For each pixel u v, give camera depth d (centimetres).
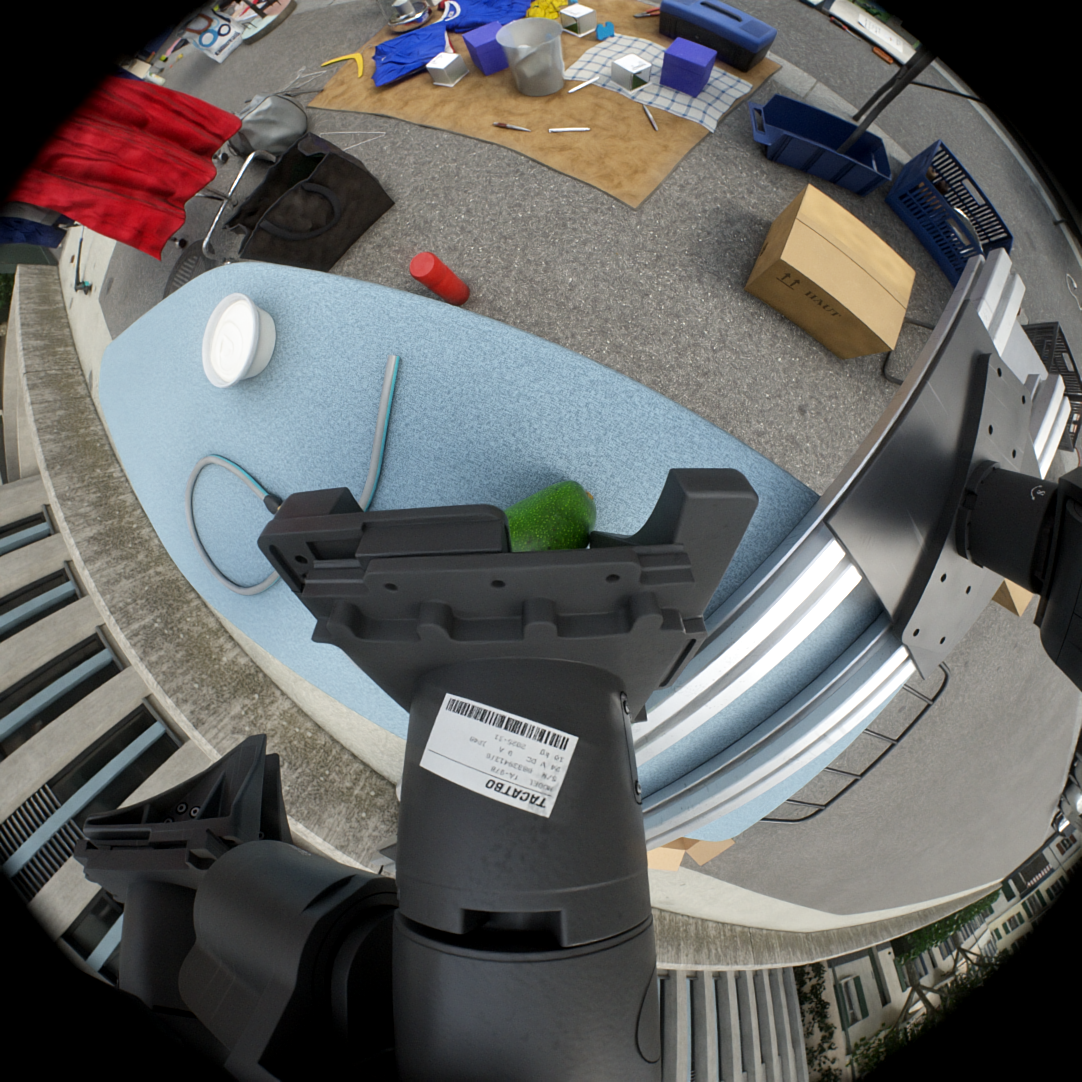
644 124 66.3
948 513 13.0
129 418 26.3
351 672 29.7
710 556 8.7
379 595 6.4
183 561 30.6
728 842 124.2
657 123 65.3
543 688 6.7
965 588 13.4
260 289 19.9
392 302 19.4
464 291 91.1
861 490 14.4
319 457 23.5
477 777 5.5
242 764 13.0
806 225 53.5
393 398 21.4
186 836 7.0
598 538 16.7
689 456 19.9
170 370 23.3
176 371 23.2
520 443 21.2
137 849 5.5
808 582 17.0
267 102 47.5
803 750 21.2
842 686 20.0
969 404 11.1
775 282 69.2
